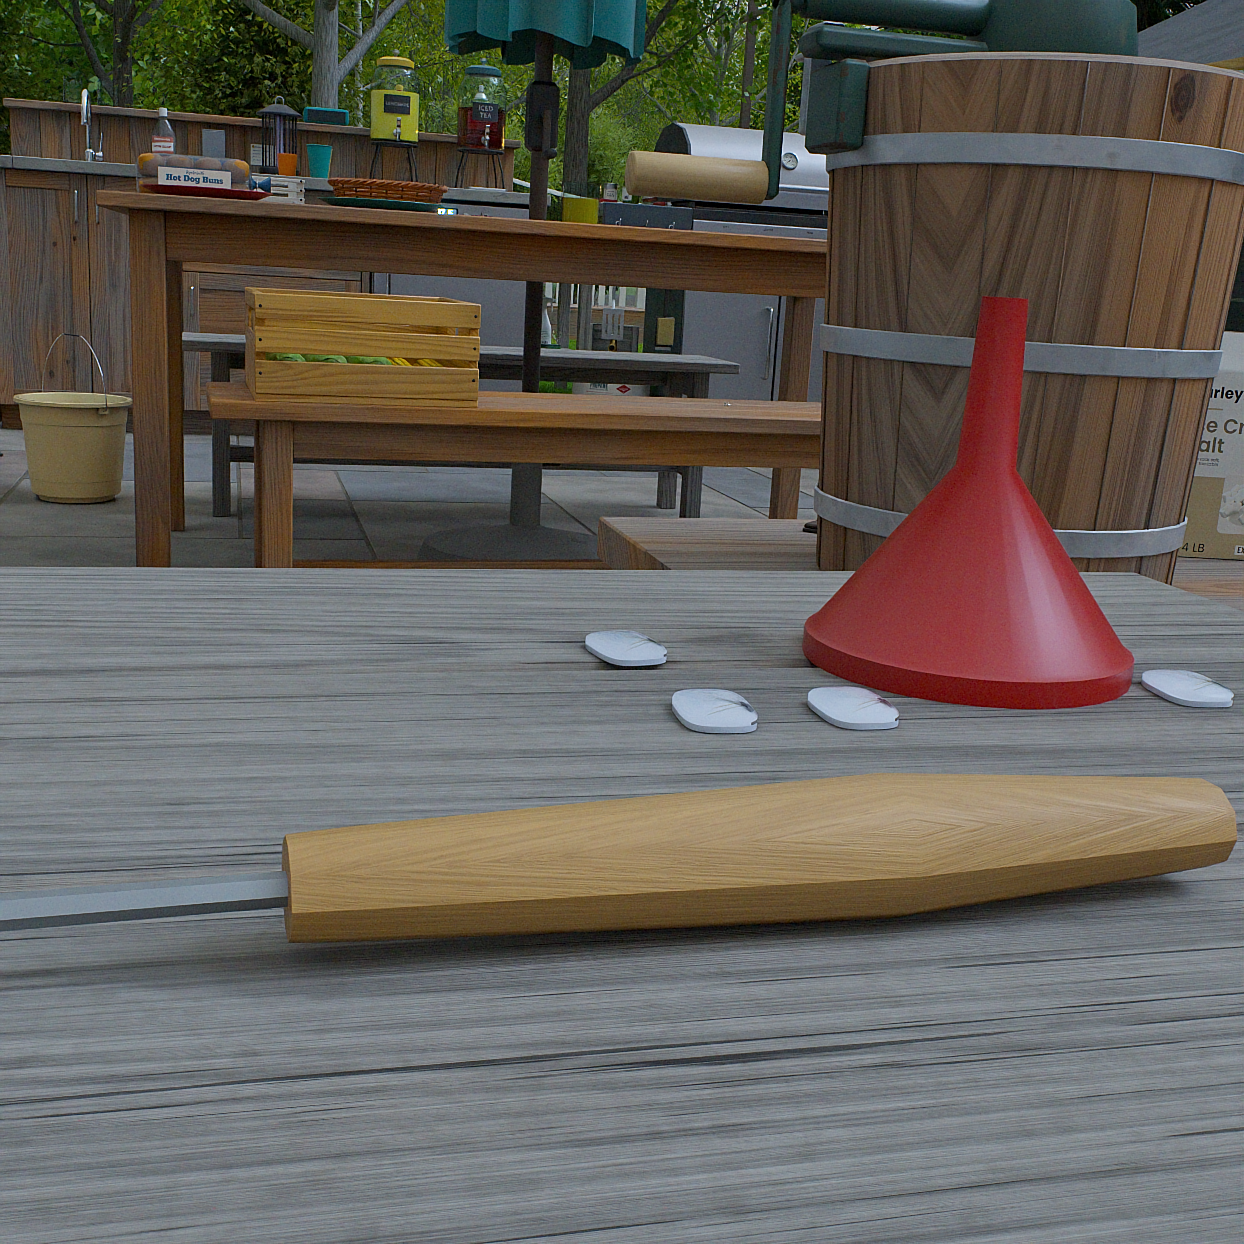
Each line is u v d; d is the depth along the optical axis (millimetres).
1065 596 383
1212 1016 215
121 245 5076
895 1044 201
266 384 2209
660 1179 168
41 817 262
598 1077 189
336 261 2681
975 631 373
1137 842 246
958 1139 180
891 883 229
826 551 1034
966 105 876
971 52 875
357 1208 160
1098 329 893
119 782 282
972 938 236
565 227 2712
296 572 476
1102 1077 196
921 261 914
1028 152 866
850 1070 194
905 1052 199
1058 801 244
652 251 2825
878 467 966
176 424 3442
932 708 365
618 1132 177
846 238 969
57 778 282
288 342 2203
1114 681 381
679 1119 180
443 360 2509
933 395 927
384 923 209
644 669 392
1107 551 937
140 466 2662
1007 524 385
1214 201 897
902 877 229
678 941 229
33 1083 180
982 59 866
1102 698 378
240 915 229
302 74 25198
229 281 5187
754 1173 170
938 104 887
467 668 381
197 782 284
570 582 486
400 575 481
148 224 2567
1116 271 884
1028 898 253
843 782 238
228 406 2197
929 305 917
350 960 216
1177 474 958
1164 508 958
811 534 1211
